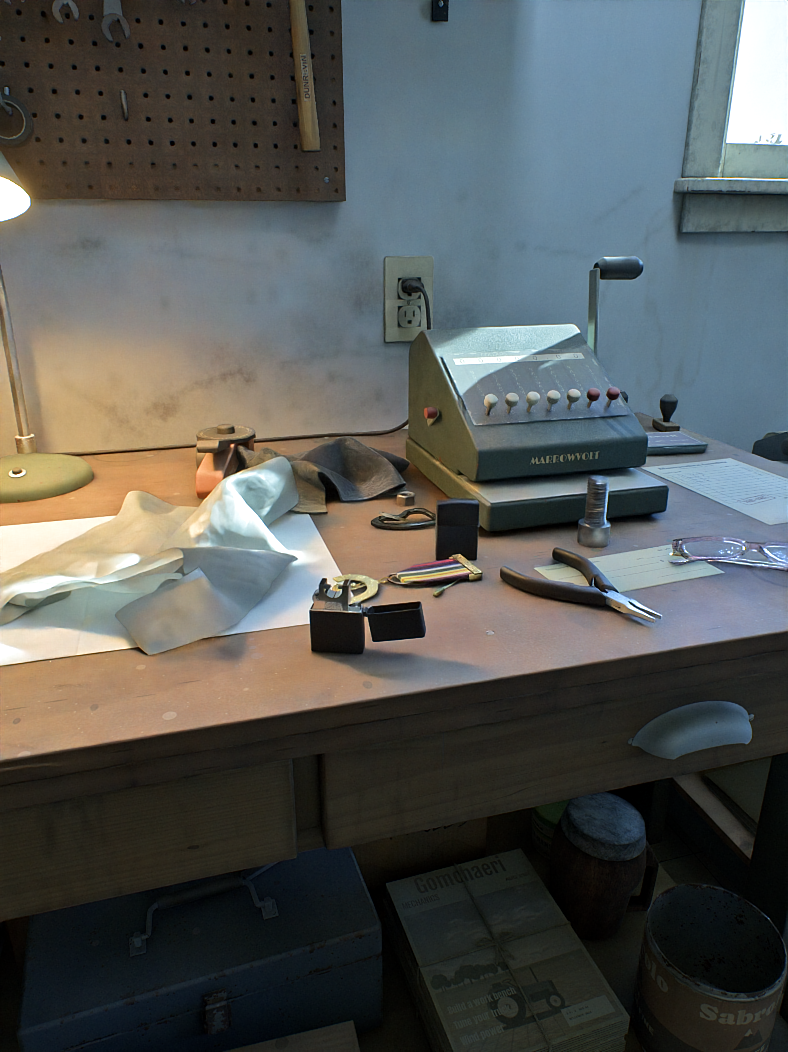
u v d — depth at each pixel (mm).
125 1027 836
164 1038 859
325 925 916
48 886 501
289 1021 915
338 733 497
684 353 1275
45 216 952
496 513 745
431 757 554
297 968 891
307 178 999
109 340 1021
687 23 1091
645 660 549
